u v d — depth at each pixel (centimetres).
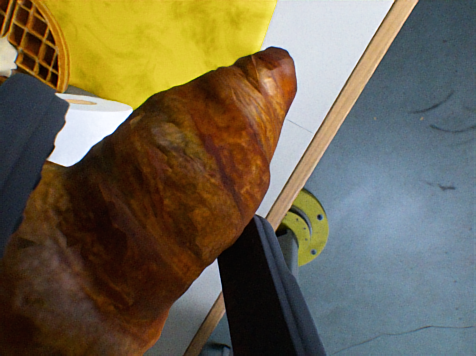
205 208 6.6
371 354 142.6
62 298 5.7
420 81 112.5
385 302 135.3
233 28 35.2
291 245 111.8
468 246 123.1
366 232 129.5
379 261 131.4
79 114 30.4
